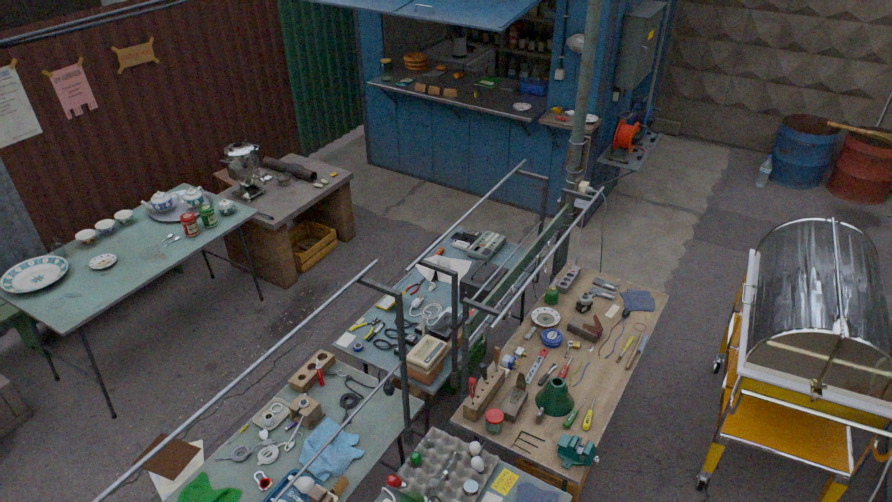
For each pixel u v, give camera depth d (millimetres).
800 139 5181
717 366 3587
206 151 4830
